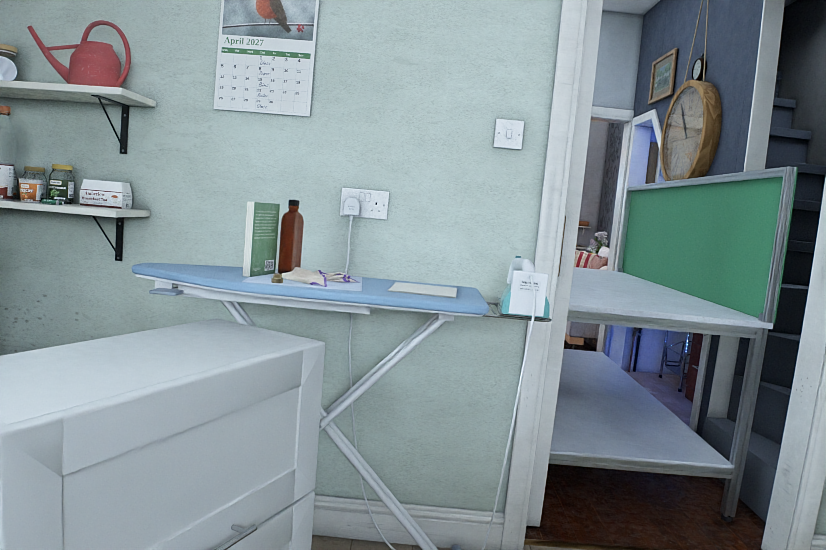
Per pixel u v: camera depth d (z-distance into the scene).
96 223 1.859
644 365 4.560
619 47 4.350
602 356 3.965
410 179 1.823
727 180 2.561
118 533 0.936
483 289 1.855
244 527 1.225
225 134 1.820
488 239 1.838
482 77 1.784
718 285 2.620
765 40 2.654
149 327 1.893
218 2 1.776
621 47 4.350
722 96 3.003
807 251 2.938
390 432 1.913
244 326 1.503
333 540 1.918
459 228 1.836
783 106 3.651
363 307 1.555
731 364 2.825
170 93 1.810
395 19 1.771
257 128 1.816
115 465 0.917
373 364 1.890
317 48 1.785
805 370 1.937
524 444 1.887
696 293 2.837
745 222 2.431
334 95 1.800
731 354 2.820
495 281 1.852
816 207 3.113
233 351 1.256
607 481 2.553
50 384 0.940
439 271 1.852
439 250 1.845
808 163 3.478
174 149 1.828
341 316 1.875
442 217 1.834
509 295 1.474
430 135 1.807
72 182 1.783
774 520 2.010
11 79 1.670
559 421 2.589
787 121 3.676
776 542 1.982
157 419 0.977
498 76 1.783
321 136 1.814
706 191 2.825
